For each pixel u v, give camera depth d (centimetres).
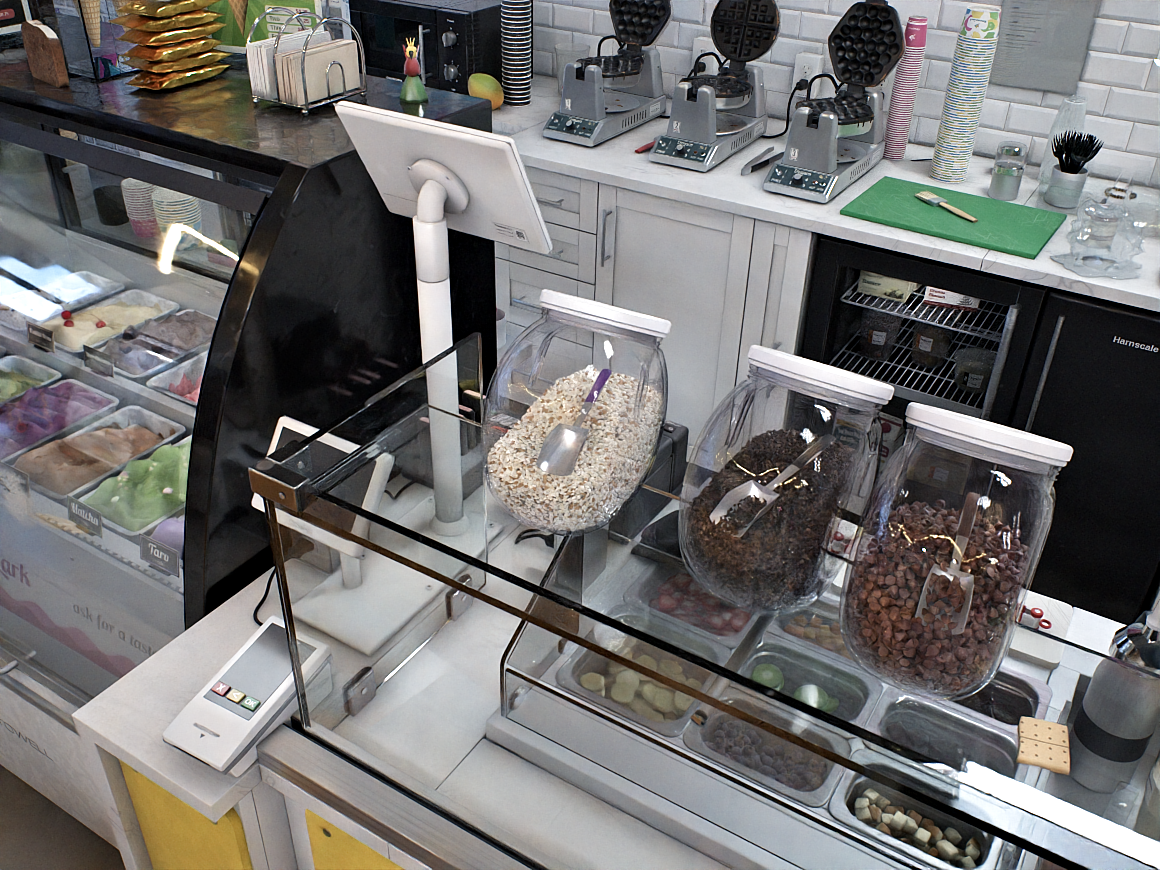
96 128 158.5
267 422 144.6
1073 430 241.0
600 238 286.5
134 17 161.7
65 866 202.7
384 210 152.1
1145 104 265.5
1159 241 242.1
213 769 121.3
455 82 320.8
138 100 161.2
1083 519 249.4
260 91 158.6
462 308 176.6
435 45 318.5
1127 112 268.5
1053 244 239.2
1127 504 242.1
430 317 137.6
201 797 118.1
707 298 277.6
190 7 164.2
